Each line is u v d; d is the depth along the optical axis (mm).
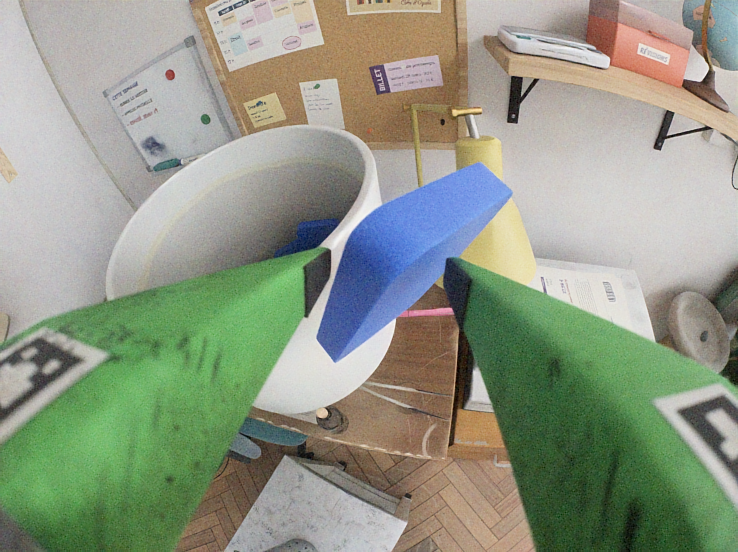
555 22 282
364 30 368
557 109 400
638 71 211
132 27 360
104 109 544
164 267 388
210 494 971
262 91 486
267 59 429
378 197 289
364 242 81
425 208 86
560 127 424
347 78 444
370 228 80
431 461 983
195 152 639
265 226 548
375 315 112
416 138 475
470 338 70
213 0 328
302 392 334
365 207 247
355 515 484
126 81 466
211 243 486
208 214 458
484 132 483
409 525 837
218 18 359
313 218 544
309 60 425
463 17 315
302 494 524
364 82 446
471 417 552
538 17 286
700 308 540
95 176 707
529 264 270
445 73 402
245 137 408
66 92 481
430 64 395
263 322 52
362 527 466
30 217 490
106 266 803
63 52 368
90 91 490
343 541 449
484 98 430
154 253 368
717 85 194
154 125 577
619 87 194
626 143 390
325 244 221
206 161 405
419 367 505
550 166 494
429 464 977
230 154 419
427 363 507
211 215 464
